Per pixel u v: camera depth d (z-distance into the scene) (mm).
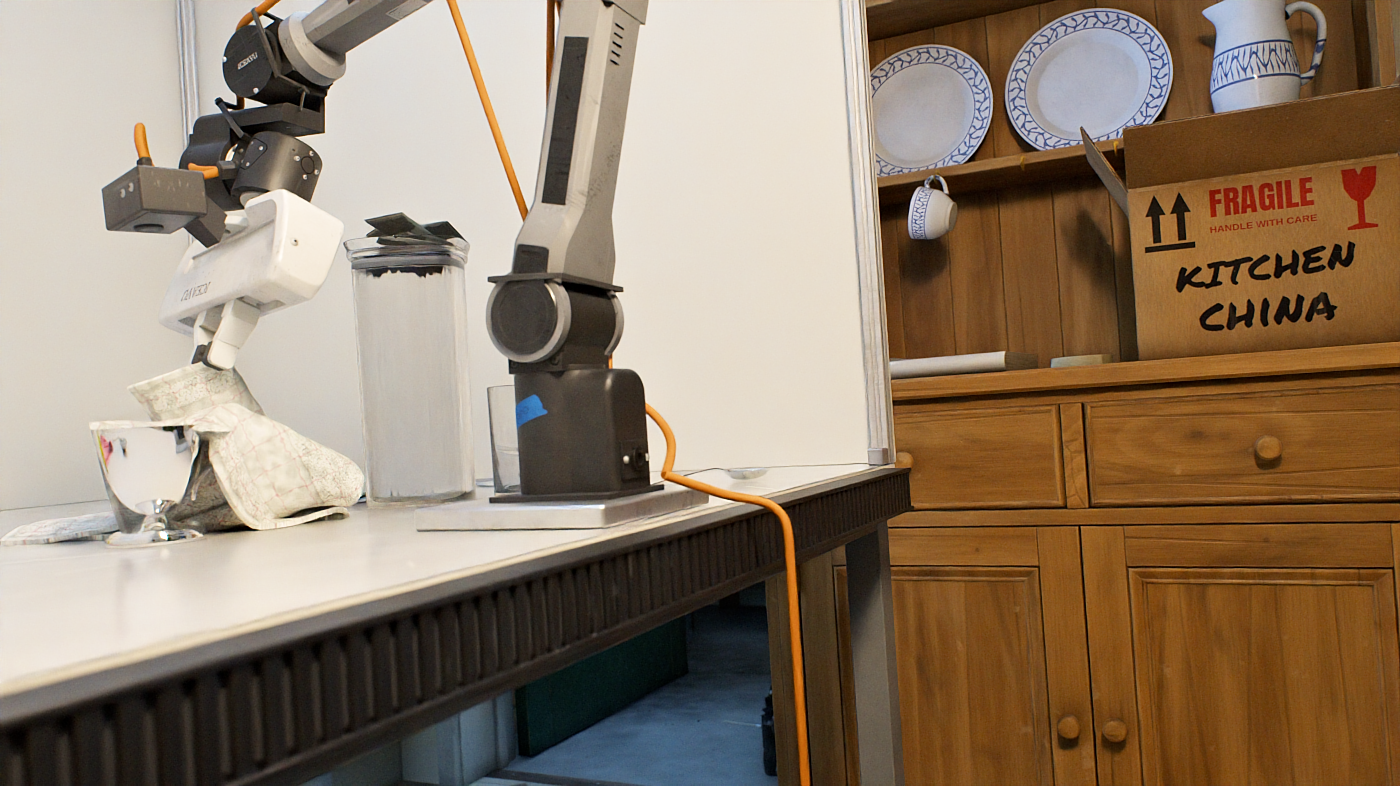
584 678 2795
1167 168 1322
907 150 1885
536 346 664
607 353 728
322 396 1518
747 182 1209
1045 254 1810
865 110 1124
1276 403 1294
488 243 1379
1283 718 1300
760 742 2589
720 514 686
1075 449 1398
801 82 1178
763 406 1203
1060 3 1795
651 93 1265
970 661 1470
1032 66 1795
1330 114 1209
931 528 1485
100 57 1506
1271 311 1301
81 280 1459
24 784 268
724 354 1225
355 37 785
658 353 1265
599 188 687
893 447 1132
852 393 1154
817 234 1171
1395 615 1243
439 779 2421
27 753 268
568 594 494
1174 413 1345
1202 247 1332
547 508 623
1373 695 1258
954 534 1471
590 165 673
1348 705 1269
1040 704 1424
